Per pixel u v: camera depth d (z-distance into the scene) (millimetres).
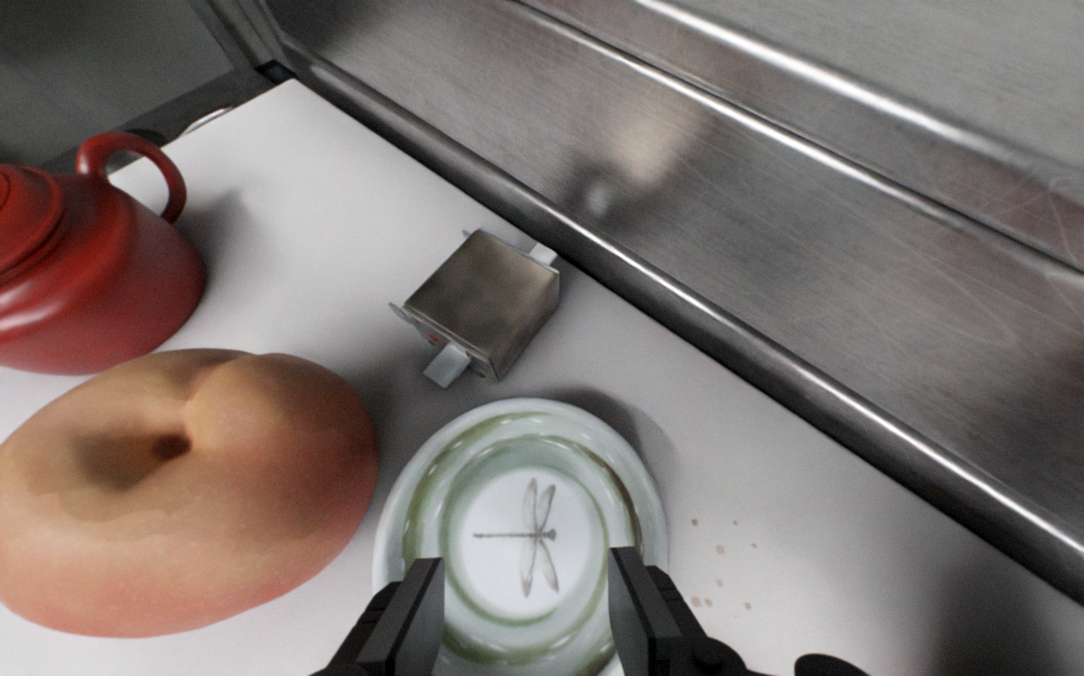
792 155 100
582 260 200
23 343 137
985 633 136
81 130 1190
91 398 87
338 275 191
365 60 199
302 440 100
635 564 94
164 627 88
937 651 134
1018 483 130
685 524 148
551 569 133
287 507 94
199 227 200
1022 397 108
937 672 131
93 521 76
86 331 146
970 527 158
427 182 219
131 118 1257
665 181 132
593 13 106
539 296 156
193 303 178
